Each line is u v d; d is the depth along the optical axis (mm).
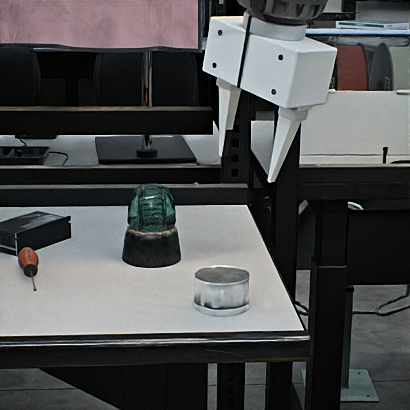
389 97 1718
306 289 3347
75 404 2459
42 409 2429
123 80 3563
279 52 897
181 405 1070
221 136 1016
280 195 1615
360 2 5065
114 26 1167
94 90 3588
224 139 1015
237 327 1006
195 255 1250
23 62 3584
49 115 1597
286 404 1723
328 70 924
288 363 1702
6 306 1058
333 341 1786
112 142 1965
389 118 1729
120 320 1021
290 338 985
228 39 948
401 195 1688
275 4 888
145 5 1160
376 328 2997
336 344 1789
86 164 1800
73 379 1054
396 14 5098
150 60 1776
